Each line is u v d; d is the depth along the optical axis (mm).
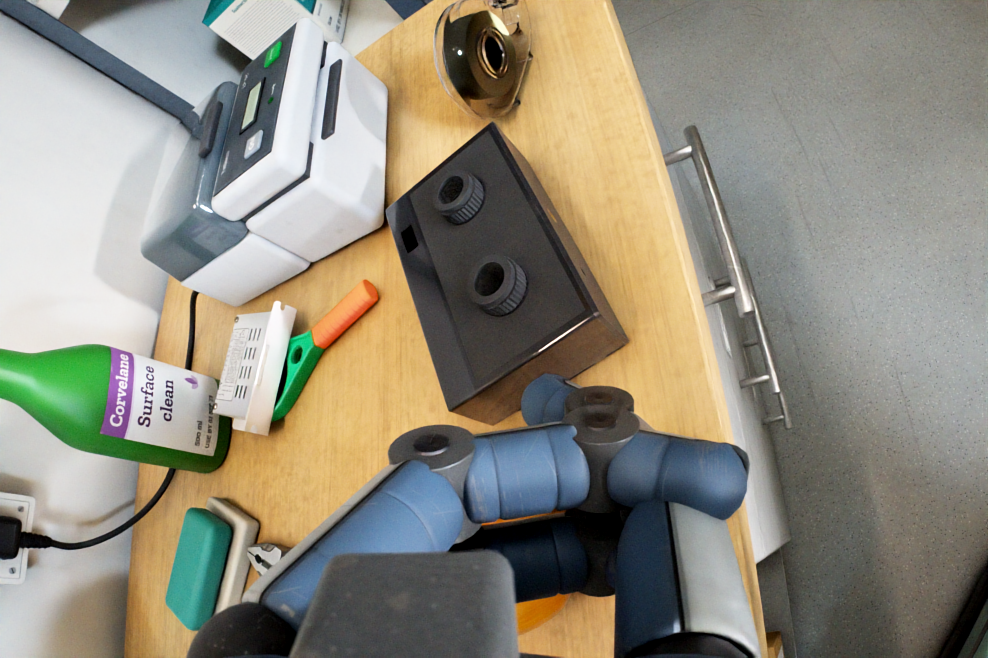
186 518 383
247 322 414
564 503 101
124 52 655
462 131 386
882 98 1013
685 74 1337
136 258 616
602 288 282
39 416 332
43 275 512
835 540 857
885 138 991
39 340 494
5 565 383
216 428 432
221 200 351
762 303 1067
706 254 639
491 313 259
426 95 426
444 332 275
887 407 869
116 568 498
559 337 237
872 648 762
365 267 402
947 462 782
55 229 533
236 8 618
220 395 408
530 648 244
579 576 107
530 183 280
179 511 463
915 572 761
